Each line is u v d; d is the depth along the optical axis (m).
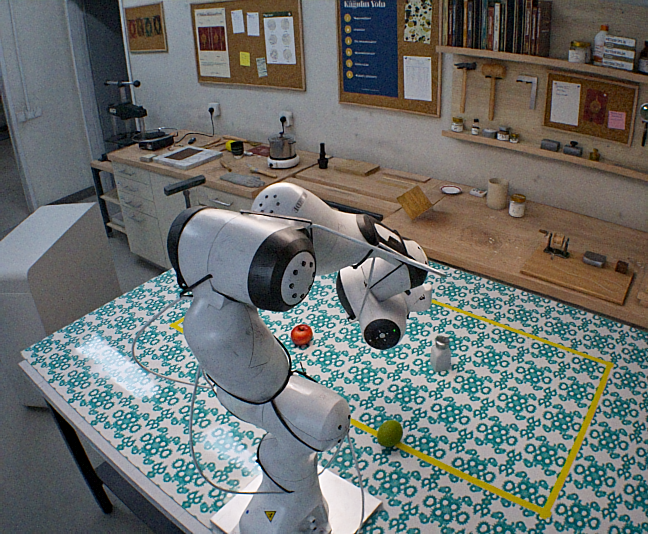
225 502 1.109
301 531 0.967
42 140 4.734
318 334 1.642
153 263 3.923
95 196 5.351
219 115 3.656
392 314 0.975
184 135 3.803
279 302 0.623
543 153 2.202
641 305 1.663
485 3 1.999
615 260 1.946
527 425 1.261
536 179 2.418
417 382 1.430
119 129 5.264
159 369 1.517
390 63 2.628
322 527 1.020
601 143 2.117
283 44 3.005
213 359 0.669
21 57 4.258
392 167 2.932
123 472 1.197
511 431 1.248
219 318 0.657
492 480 1.123
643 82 1.714
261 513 0.966
